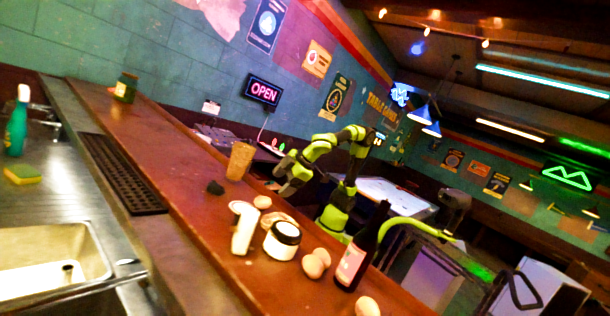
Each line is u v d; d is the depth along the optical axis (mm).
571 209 5665
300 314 472
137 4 1484
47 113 1303
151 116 1311
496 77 3238
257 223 695
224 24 1915
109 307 673
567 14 1644
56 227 772
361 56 3470
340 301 553
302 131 3221
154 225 576
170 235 567
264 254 602
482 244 6564
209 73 1997
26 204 789
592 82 2395
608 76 2196
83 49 1395
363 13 3095
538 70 2628
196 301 437
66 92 1189
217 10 1833
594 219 5441
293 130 3079
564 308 2717
